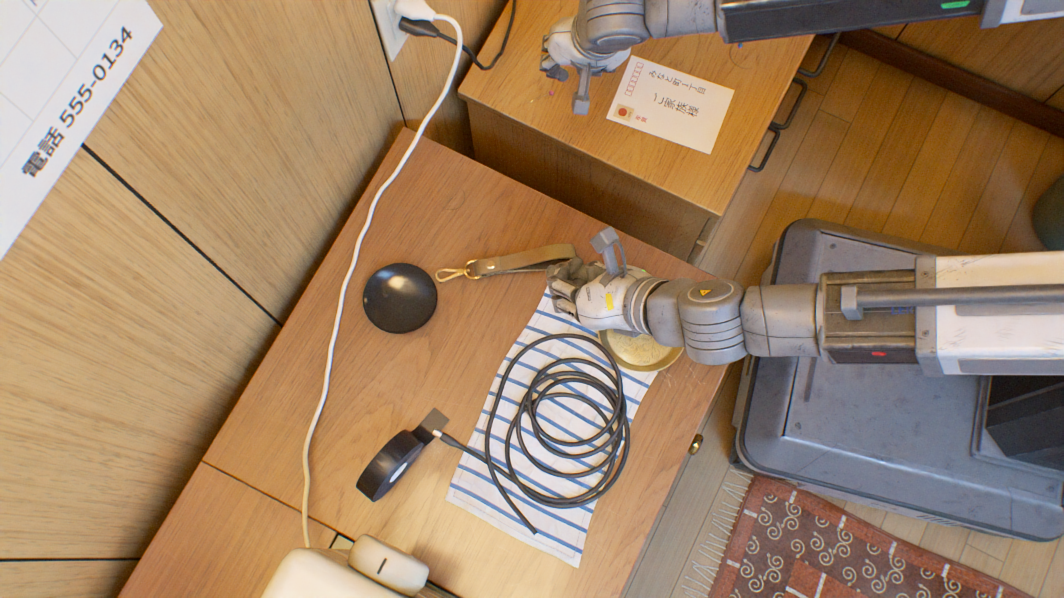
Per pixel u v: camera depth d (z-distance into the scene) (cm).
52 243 72.1
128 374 92.3
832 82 212.1
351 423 115.2
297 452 114.4
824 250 175.0
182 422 109.2
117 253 80.7
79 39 64.3
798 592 185.4
